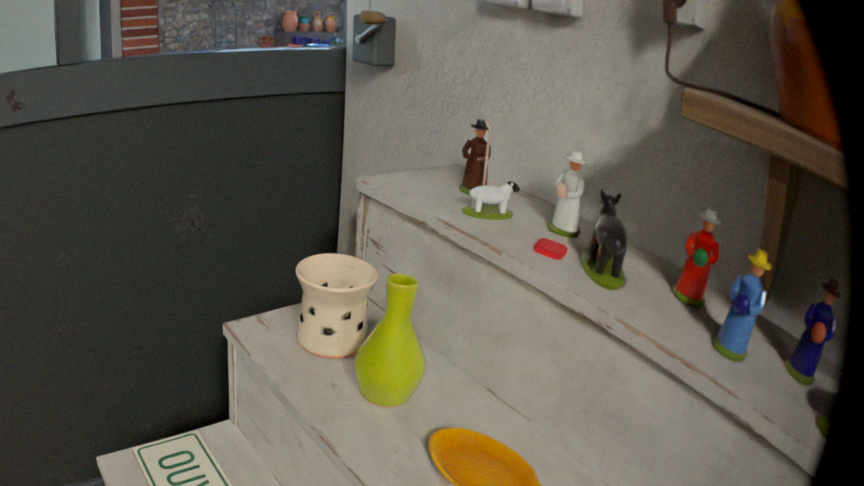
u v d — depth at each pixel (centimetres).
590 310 44.1
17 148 91.4
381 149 104.2
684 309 41.6
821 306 26.5
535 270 50.0
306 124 113.6
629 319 40.9
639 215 56.7
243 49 101.8
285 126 111.8
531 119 70.5
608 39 54.7
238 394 77.6
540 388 52.1
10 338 104.3
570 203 56.4
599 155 61.0
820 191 30.8
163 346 120.1
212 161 108.2
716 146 43.9
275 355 68.1
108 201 102.6
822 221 31.0
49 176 95.9
